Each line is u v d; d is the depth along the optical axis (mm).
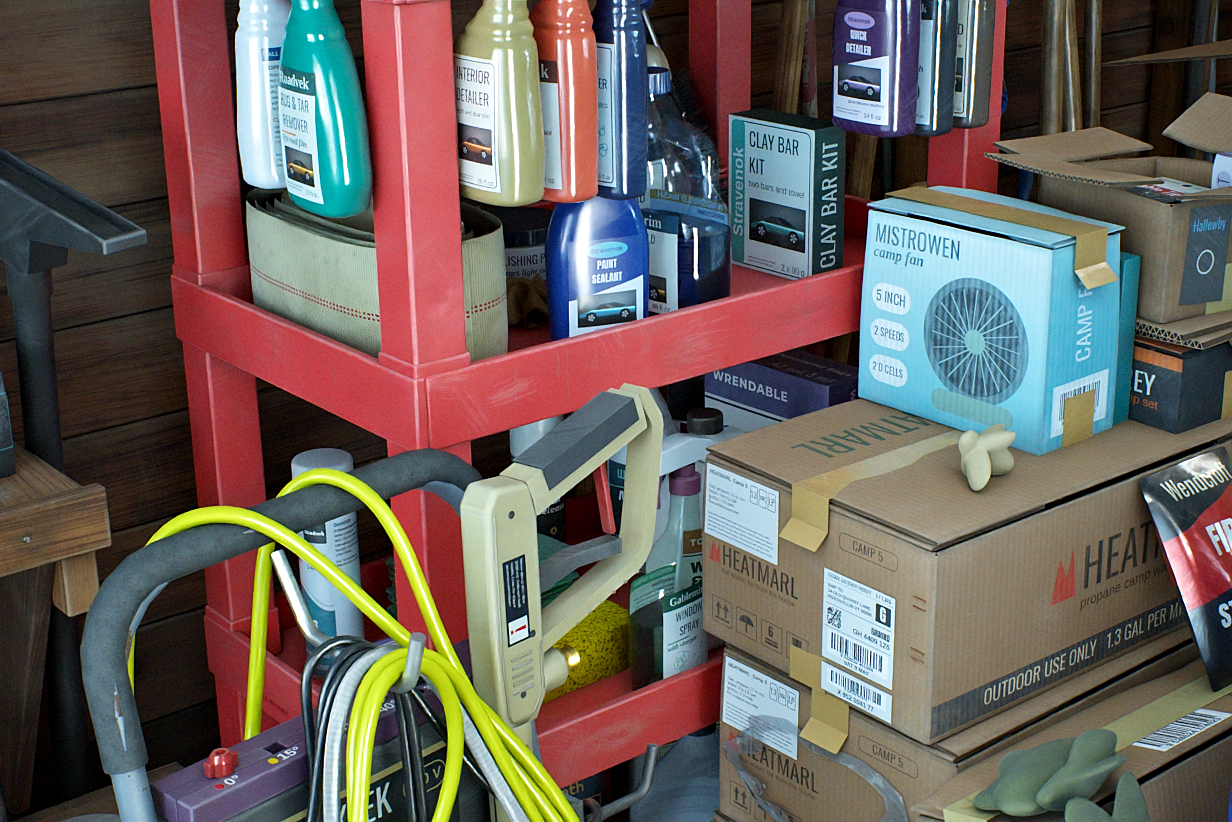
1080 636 1823
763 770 1923
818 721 1837
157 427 2177
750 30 2352
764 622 1862
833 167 2066
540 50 1640
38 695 1940
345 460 2017
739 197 2142
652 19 2486
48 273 1820
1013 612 1746
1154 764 1658
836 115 1957
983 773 1700
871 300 1959
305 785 1504
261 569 1573
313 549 1498
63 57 1997
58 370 2082
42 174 1784
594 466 1631
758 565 1850
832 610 1778
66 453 2114
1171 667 1910
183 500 2223
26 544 1759
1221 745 1712
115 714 1408
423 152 1618
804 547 1764
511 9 1586
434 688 1497
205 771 1458
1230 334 1886
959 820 1621
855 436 1898
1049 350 1806
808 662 1823
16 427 2068
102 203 2065
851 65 1922
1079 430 1870
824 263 2094
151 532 2206
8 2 1946
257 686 1593
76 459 2123
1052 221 1840
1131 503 1821
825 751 1842
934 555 1662
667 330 1841
